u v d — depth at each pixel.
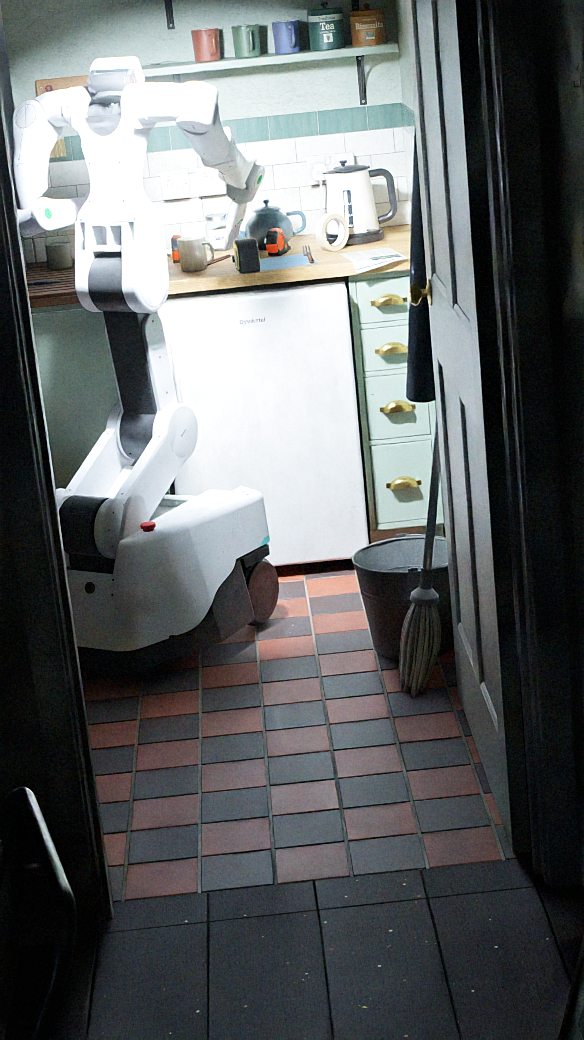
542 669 3.441
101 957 3.490
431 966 3.349
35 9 5.599
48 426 5.376
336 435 5.347
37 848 2.026
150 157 5.733
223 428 5.326
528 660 3.503
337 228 5.550
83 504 4.757
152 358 4.884
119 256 4.803
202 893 3.690
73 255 5.808
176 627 4.765
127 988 3.376
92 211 4.802
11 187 3.208
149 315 4.863
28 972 3.463
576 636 3.445
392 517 5.493
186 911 3.627
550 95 3.155
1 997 3.268
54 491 3.380
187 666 4.872
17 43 5.625
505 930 3.445
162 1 5.608
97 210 4.794
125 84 4.727
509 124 3.152
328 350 5.274
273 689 4.666
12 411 3.256
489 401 3.436
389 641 4.761
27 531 3.321
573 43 2.906
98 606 4.726
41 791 3.487
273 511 5.404
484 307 3.385
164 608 4.747
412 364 4.625
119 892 3.727
